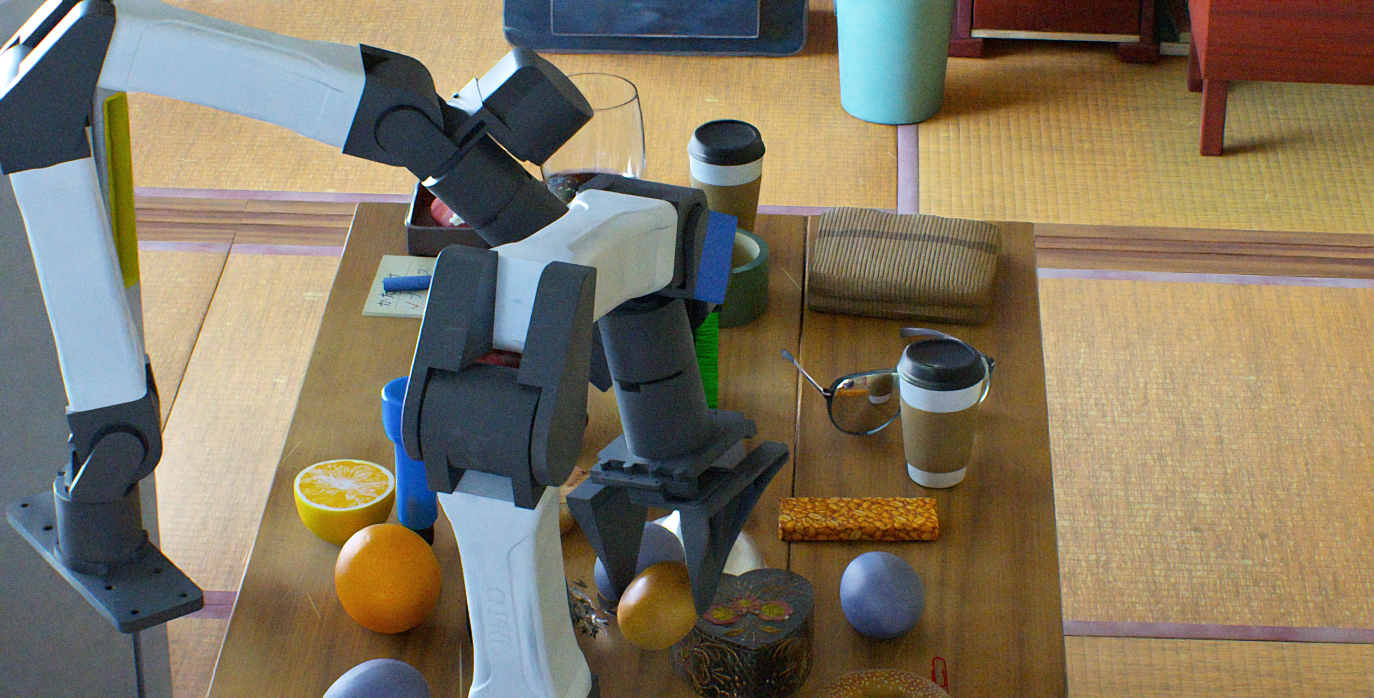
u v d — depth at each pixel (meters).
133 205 3.320
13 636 3.346
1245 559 3.903
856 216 2.993
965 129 4.908
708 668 2.394
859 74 4.888
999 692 2.418
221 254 4.536
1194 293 4.473
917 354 2.630
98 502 2.482
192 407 4.179
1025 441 2.728
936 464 2.644
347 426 2.735
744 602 2.412
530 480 1.972
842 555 2.575
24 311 3.230
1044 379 2.818
